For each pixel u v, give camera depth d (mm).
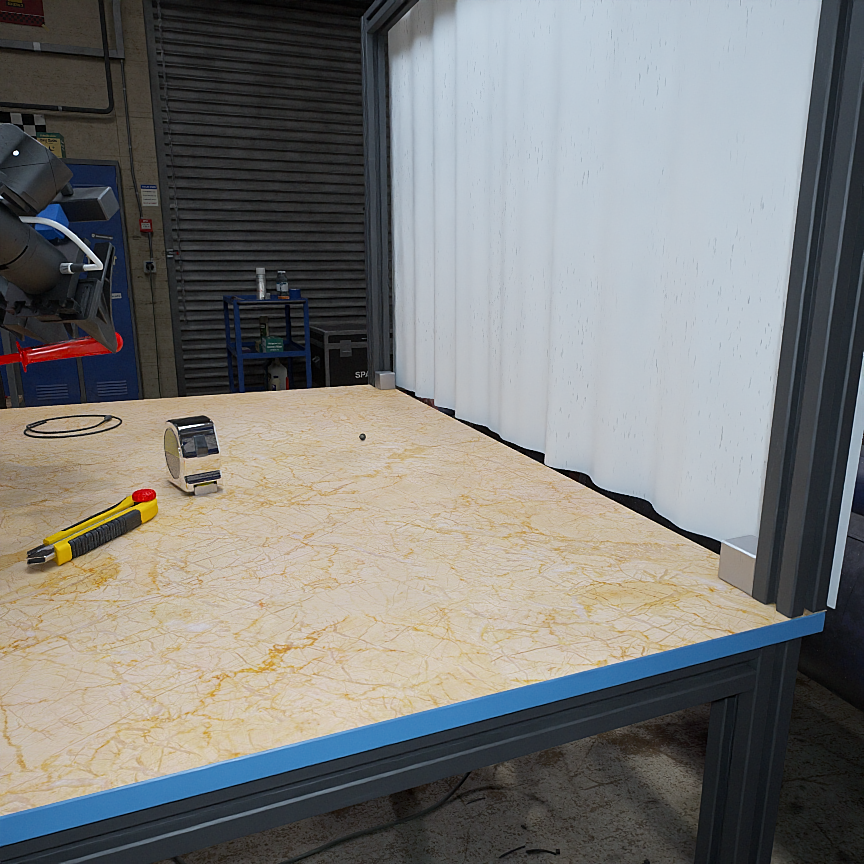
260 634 519
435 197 1265
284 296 5127
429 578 611
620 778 1528
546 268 955
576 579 608
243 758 392
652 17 714
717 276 654
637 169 753
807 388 506
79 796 362
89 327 744
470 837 1372
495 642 508
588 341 878
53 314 721
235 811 413
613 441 830
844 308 486
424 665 479
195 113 5226
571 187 857
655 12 711
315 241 5758
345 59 5527
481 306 1147
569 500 811
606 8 785
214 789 389
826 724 1705
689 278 688
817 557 539
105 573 623
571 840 1364
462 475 908
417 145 1336
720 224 645
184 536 707
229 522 745
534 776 1535
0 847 362
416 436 1114
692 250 681
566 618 542
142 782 373
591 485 1544
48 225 738
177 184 5286
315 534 711
